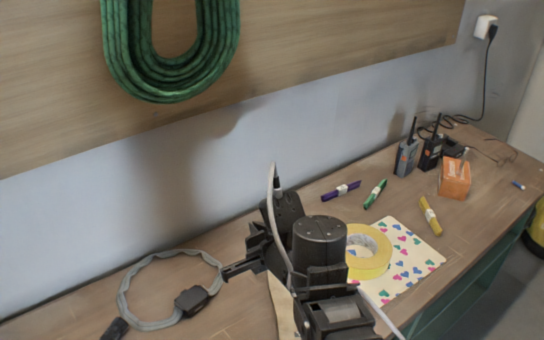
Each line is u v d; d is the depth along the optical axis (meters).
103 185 0.801
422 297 0.886
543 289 1.824
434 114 1.541
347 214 1.103
